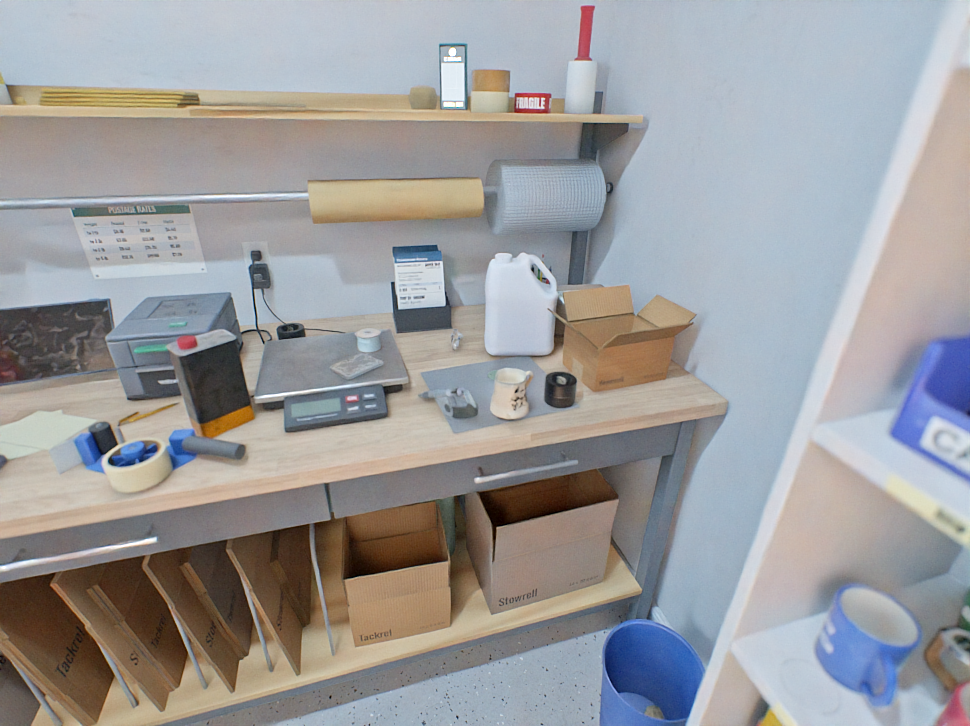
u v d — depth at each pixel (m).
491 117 1.205
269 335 1.428
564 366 1.296
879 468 0.431
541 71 1.442
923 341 0.476
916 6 0.716
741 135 1.045
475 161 1.502
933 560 0.708
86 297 1.367
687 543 1.393
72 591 0.980
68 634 1.131
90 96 0.988
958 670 0.611
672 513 1.369
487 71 1.213
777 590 0.615
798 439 0.505
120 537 0.920
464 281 1.664
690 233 1.232
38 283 1.321
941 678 0.597
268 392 1.065
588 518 1.346
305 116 1.094
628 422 1.094
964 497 0.394
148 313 1.150
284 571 1.275
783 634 0.650
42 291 1.331
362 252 1.526
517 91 1.448
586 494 1.535
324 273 1.522
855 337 0.445
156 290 1.409
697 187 1.190
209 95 1.198
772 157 0.979
